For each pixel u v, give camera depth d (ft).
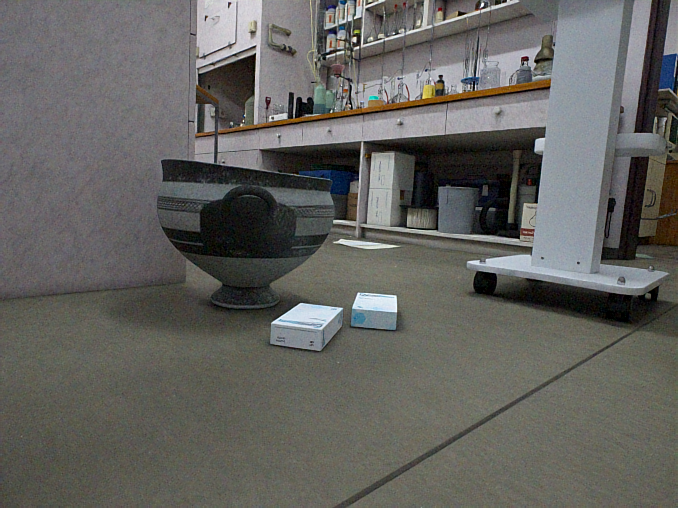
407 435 1.503
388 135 8.569
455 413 1.683
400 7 11.085
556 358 2.380
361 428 1.532
